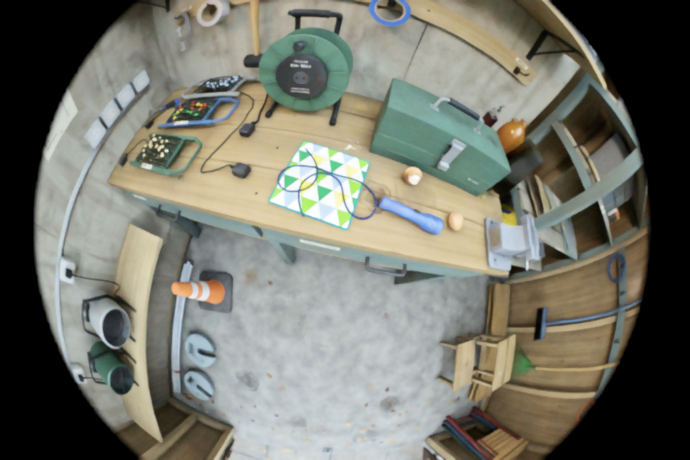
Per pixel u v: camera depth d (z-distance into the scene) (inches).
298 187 17.50
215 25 11.64
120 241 18.73
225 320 40.28
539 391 18.02
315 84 16.12
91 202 10.38
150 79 13.81
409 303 49.53
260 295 44.37
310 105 19.27
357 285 49.25
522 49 7.95
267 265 47.26
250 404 32.56
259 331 41.15
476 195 21.18
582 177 9.80
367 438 32.45
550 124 14.36
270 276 46.46
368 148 20.75
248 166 16.73
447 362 44.34
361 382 40.07
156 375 22.57
